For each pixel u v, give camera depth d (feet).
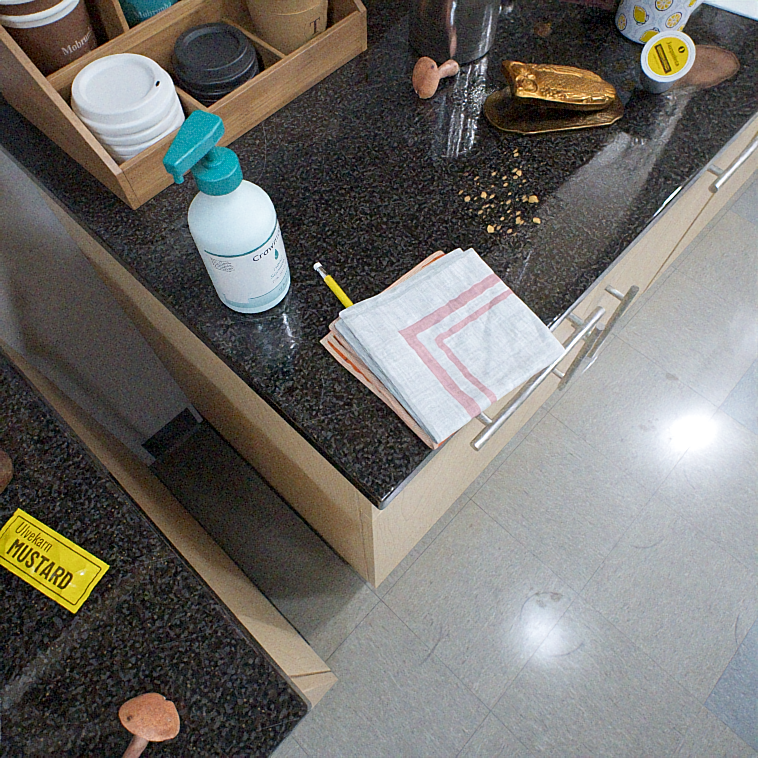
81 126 1.665
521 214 1.838
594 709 3.832
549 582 4.184
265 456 3.090
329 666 3.942
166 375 3.967
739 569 4.226
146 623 1.308
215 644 1.289
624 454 4.613
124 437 4.064
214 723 1.222
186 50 1.912
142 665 1.270
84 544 1.384
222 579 2.524
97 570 1.351
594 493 4.473
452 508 4.420
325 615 4.084
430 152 1.957
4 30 1.574
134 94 1.739
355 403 1.548
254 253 1.440
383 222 1.822
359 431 1.512
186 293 1.703
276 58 1.983
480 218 1.830
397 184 1.893
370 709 3.830
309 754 3.718
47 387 2.729
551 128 1.987
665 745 3.743
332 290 1.690
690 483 4.509
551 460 4.590
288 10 1.913
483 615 4.086
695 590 4.161
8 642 1.290
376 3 2.320
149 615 1.315
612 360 4.987
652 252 3.308
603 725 3.792
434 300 1.659
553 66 1.976
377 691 3.876
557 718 3.809
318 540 4.313
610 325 2.861
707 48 2.200
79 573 1.345
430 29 2.063
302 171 1.918
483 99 2.073
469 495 4.465
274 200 1.862
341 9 2.112
